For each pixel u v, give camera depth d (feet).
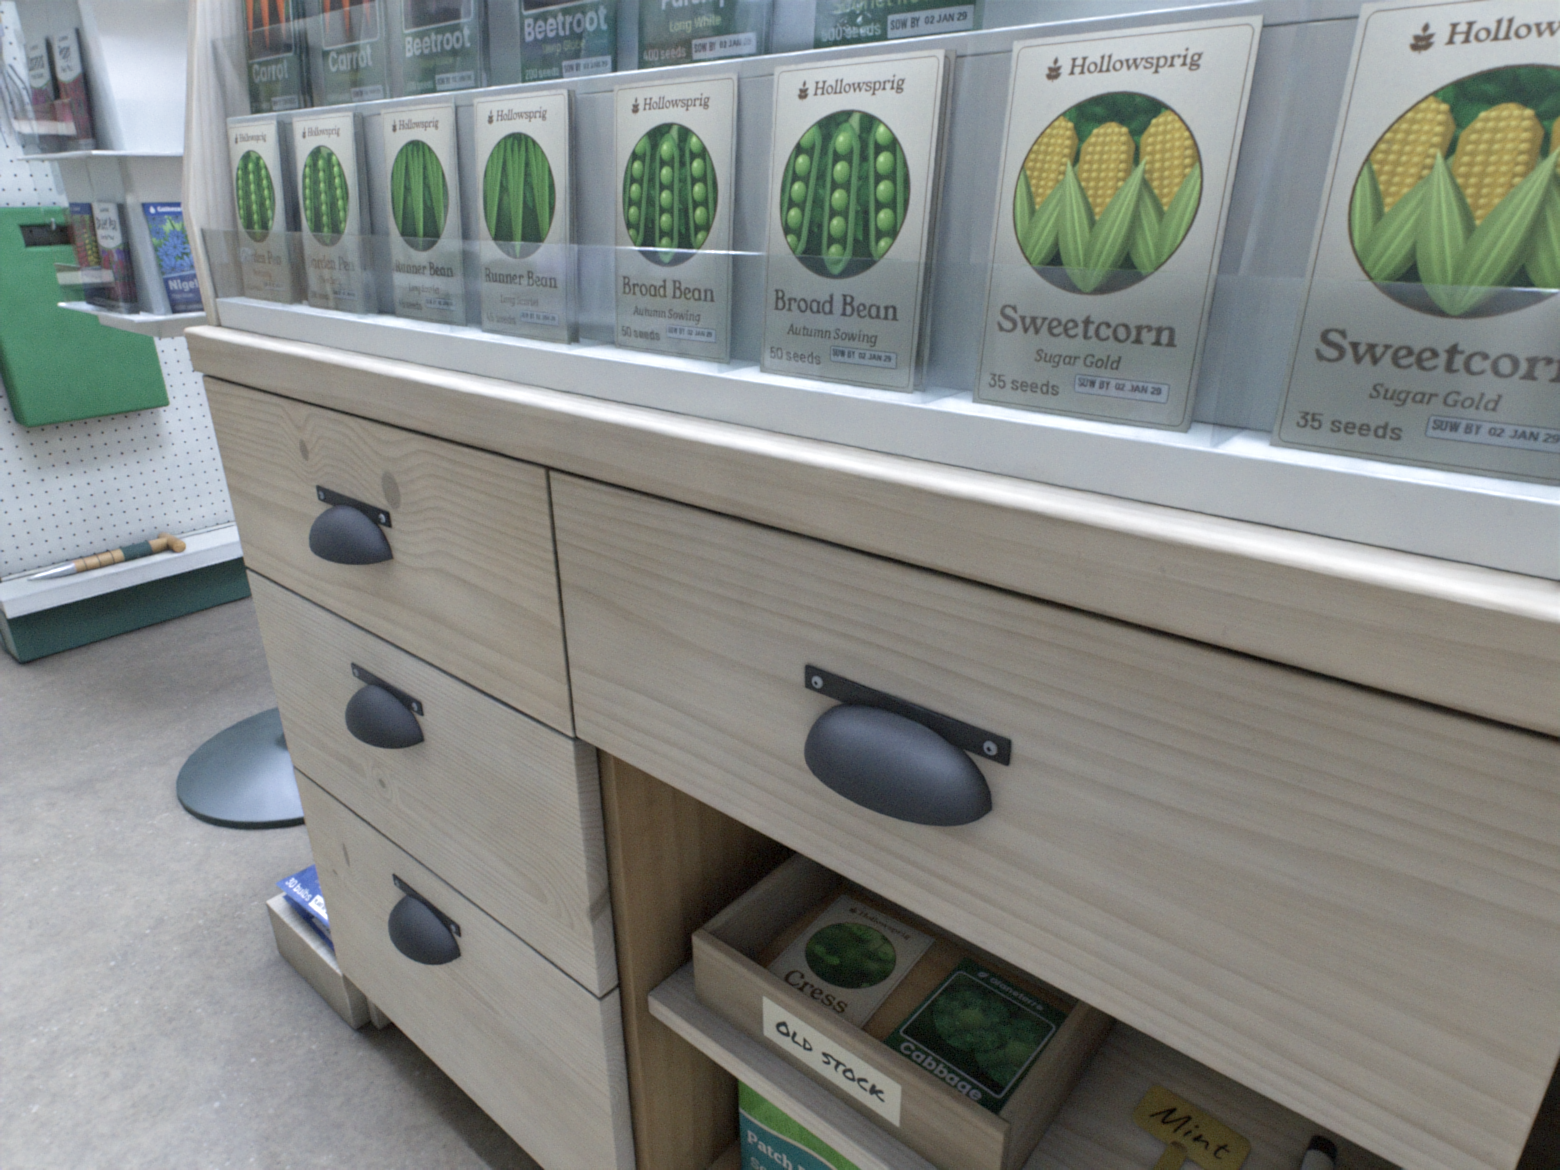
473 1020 2.767
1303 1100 1.136
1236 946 1.133
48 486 6.524
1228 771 1.076
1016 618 1.196
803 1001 2.013
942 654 1.287
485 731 2.198
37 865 4.494
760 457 1.369
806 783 1.540
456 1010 2.831
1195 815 1.118
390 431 2.075
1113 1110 1.992
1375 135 0.936
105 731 5.605
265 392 2.435
